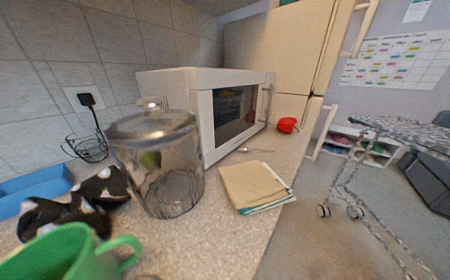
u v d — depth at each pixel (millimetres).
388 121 744
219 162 389
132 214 238
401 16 1268
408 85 1395
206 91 259
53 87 333
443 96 1273
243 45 674
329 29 454
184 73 244
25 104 305
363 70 1584
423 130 615
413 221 1007
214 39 721
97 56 383
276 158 406
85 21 343
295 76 573
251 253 185
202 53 687
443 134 570
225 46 745
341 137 1886
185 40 591
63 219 183
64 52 331
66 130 376
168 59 557
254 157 412
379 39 1413
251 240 201
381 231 950
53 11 298
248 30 629
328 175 1531
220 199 271
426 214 1055
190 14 571
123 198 226
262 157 411
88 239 122
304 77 552
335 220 1041
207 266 172
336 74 1784
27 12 271
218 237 205
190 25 587
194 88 241
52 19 300
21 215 165
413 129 628
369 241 893
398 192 1277
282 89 630
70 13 319
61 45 323
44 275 128
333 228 984
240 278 160
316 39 479
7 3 250
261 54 633
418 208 1109
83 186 239
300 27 496
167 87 306
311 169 1637
